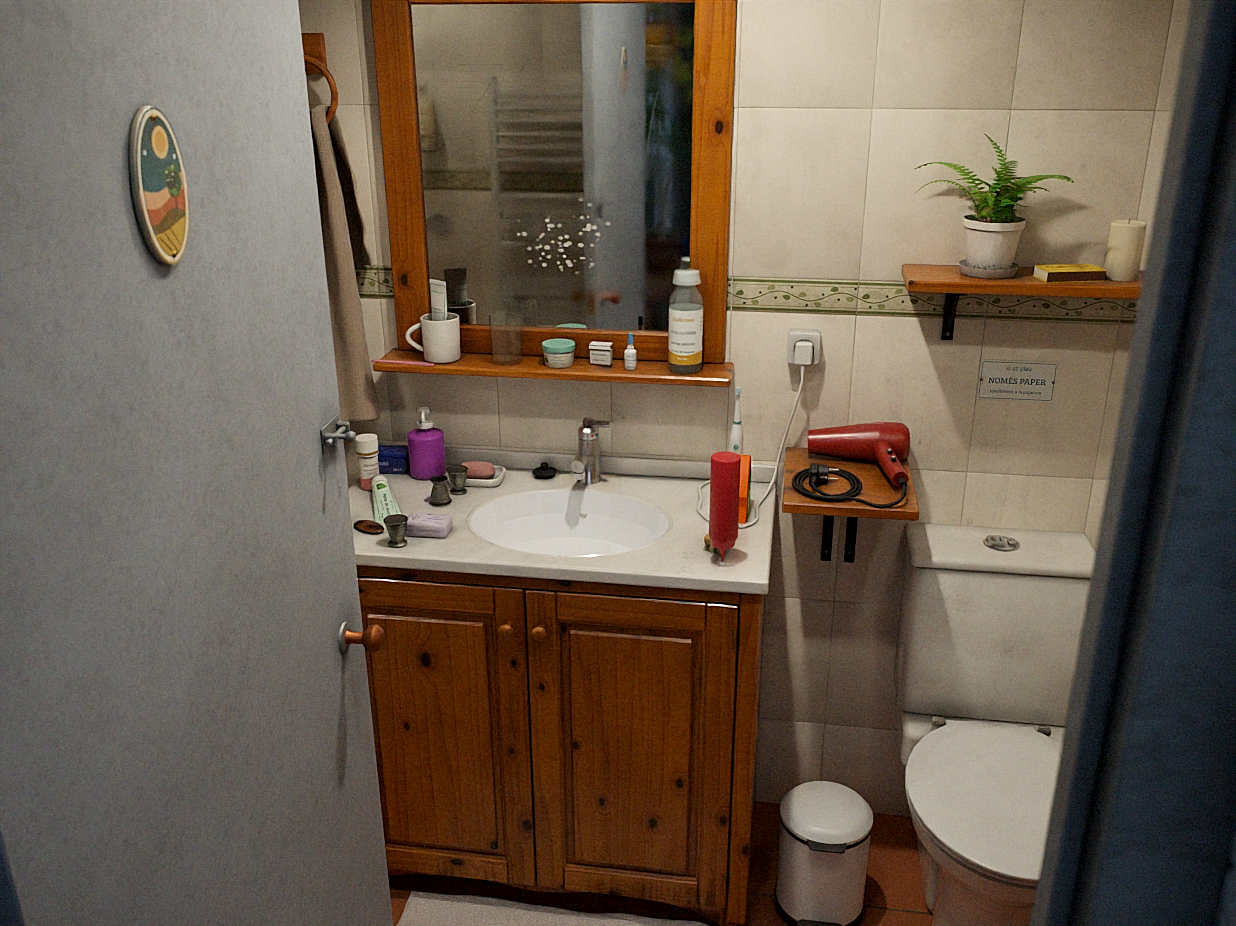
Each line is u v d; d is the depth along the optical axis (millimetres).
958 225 2124
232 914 1169
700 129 2109
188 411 1035
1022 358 2198
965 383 2234
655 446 2393
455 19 2120
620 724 2134
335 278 2288
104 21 877
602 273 2258
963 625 2244
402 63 2153
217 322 1087
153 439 975
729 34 2039
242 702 1175
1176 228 447
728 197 2150
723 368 2249
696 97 2089
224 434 1110
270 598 1237
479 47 2132
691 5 2044
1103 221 2080
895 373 2250
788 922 2317
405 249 2291
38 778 828
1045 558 2192
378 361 2298
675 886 2258
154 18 951
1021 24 1982
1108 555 509
